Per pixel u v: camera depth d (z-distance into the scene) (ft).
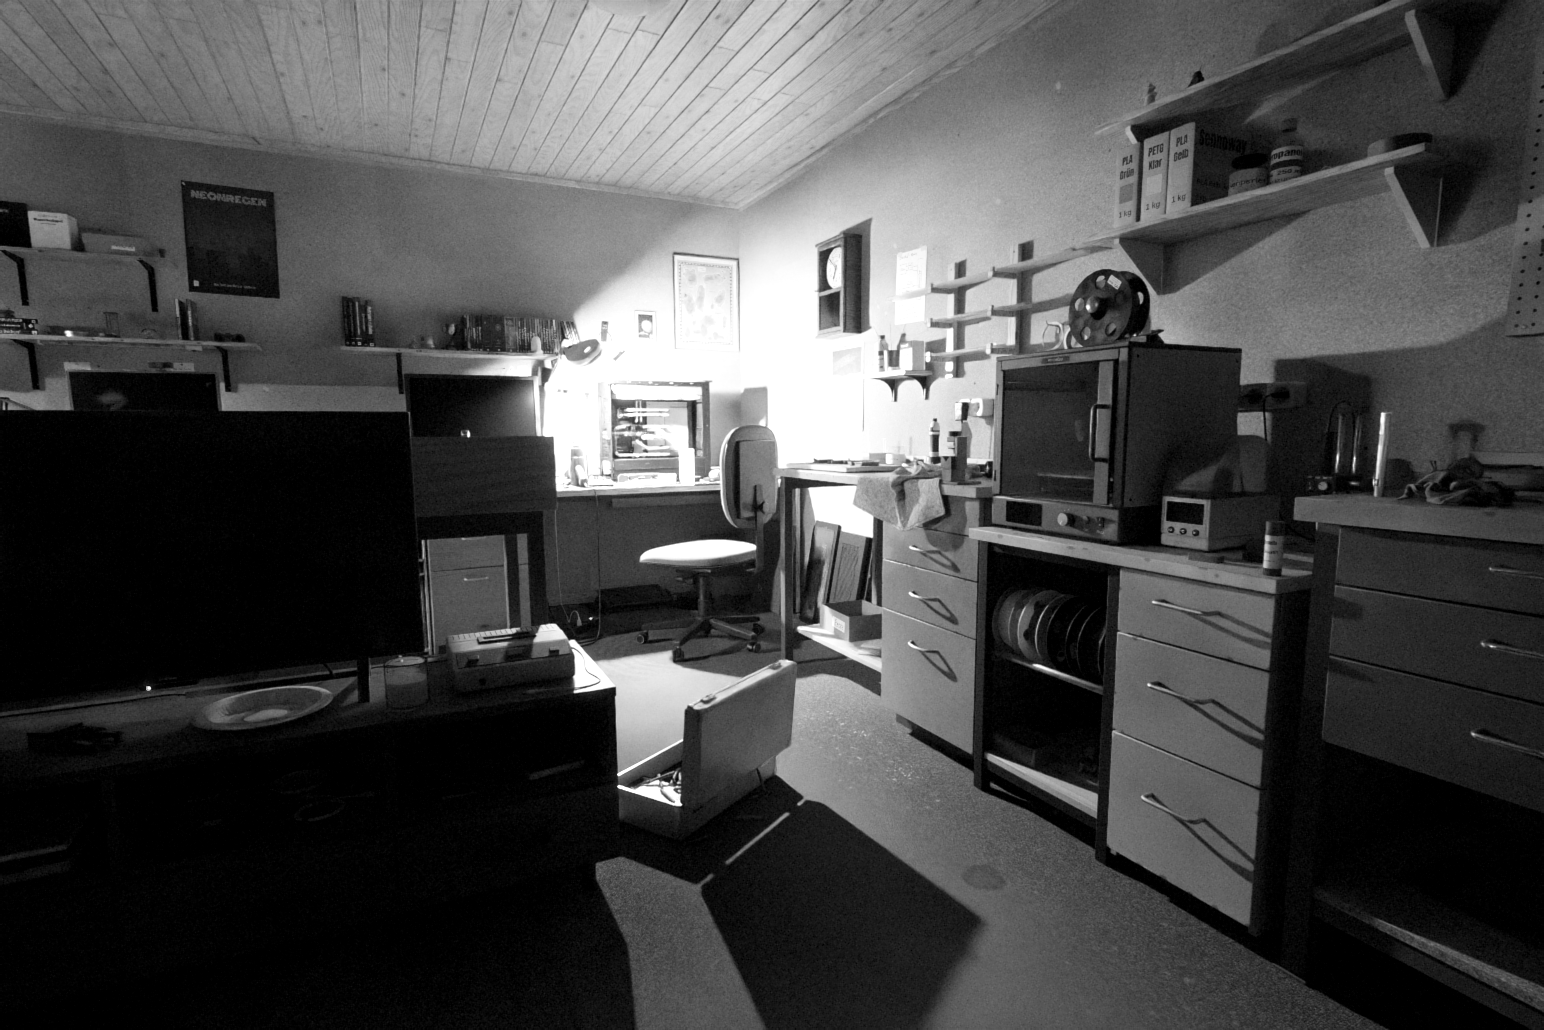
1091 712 8.111
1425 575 3.975
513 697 5.215
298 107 10.868
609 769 5.493
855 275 11.842
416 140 12.134
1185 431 5.969
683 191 14.816
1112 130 7.060
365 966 4.897
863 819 6.700
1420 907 4.438
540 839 5.258
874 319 11.657
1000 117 9.096
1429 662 3.982
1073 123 8.166
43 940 4.105
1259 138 6.478
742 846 6.278
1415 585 4.016
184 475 4.805
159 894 4.315
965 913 5.396
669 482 13.015
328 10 8.366
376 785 5.375
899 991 4.653
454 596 11.461
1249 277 6.624
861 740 8.393
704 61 9.580
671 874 5.889
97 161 11.233
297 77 9.946
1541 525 3.507
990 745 7.200
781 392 14.523
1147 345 5.674
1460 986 4.027
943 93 9.962
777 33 8.911
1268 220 6.454
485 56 9.420
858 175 11.801
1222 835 5.025
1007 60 8.943
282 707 5.044
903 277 10.942
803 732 8.623
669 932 5.211
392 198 12.952
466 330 13.275
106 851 4.549
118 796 4.314
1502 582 3.700
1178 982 4.715
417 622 5.501
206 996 4.645
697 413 15.794
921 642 8.045
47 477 4.515
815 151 12.754
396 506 5.358
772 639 12.428
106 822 4.267
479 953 5.013
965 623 7.402
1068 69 8.181
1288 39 6.229
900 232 10.952
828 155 12.531
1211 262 6.916
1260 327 6.567
